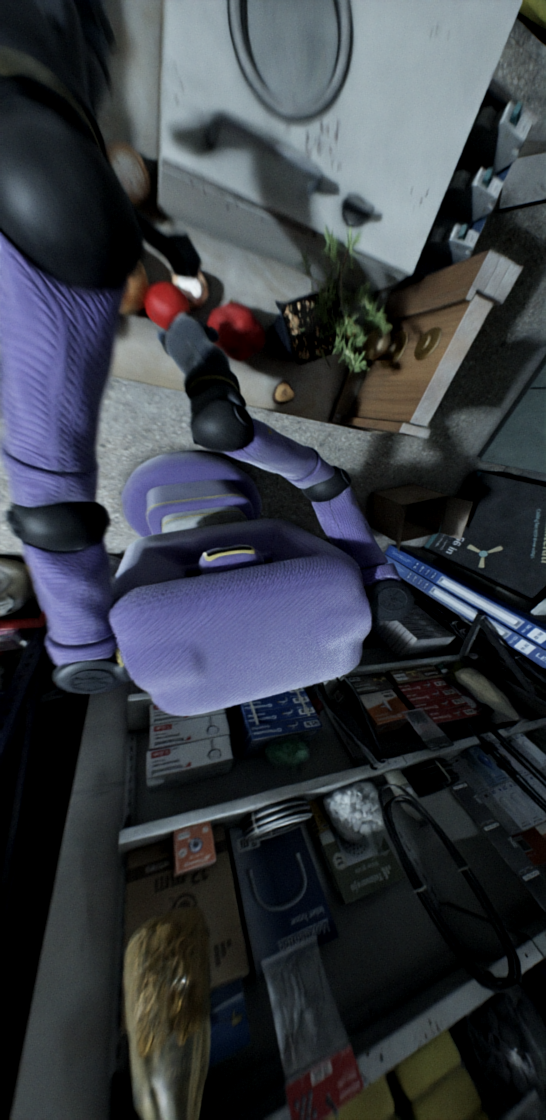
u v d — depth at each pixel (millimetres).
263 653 523
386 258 419
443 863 1009
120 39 332
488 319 1283
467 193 452
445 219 500
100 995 675
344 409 644
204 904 713
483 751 1169
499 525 1723
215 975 626
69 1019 643
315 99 318
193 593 453
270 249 447
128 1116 568
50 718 1404
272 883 844
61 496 314
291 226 386
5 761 1401
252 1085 606
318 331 470
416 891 701
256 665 534
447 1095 517
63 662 451
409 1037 550
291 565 500
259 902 806
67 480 298
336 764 1243
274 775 1160
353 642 576
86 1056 611
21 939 937
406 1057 532
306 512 1678
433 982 767
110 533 1449
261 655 525
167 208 400
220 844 816
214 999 605
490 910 688
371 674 1435
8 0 158
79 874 834
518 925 892
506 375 1470
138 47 337
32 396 229
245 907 793
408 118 344
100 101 199
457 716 1300
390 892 919
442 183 386
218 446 375
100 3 193
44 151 140
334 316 418
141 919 676
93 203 154
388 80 324
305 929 778
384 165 362
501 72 865
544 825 1014
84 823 932
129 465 1275
